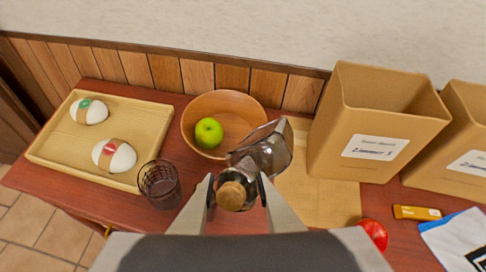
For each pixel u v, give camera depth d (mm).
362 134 442
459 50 490
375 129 427
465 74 527
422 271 432
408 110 519
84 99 670
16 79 965
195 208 124
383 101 534
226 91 686
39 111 1125
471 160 435
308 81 650
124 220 505
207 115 701
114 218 506
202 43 643
